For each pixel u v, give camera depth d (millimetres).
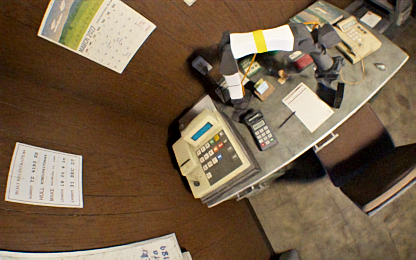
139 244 477
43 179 342
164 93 933
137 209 588
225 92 943
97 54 567
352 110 518
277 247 1136
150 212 627
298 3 697
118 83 740
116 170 625
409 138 672
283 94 729
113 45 574
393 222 614
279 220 1206
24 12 239
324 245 914
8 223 172
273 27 809
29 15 263
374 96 777
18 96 357
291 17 775
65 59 497
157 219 629
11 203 209
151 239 528
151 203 663
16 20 235
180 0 538
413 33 614
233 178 684
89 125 631
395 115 781
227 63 462
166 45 693
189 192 908
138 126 917
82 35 466
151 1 496
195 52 789
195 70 888
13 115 318
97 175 536
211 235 798
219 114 787
